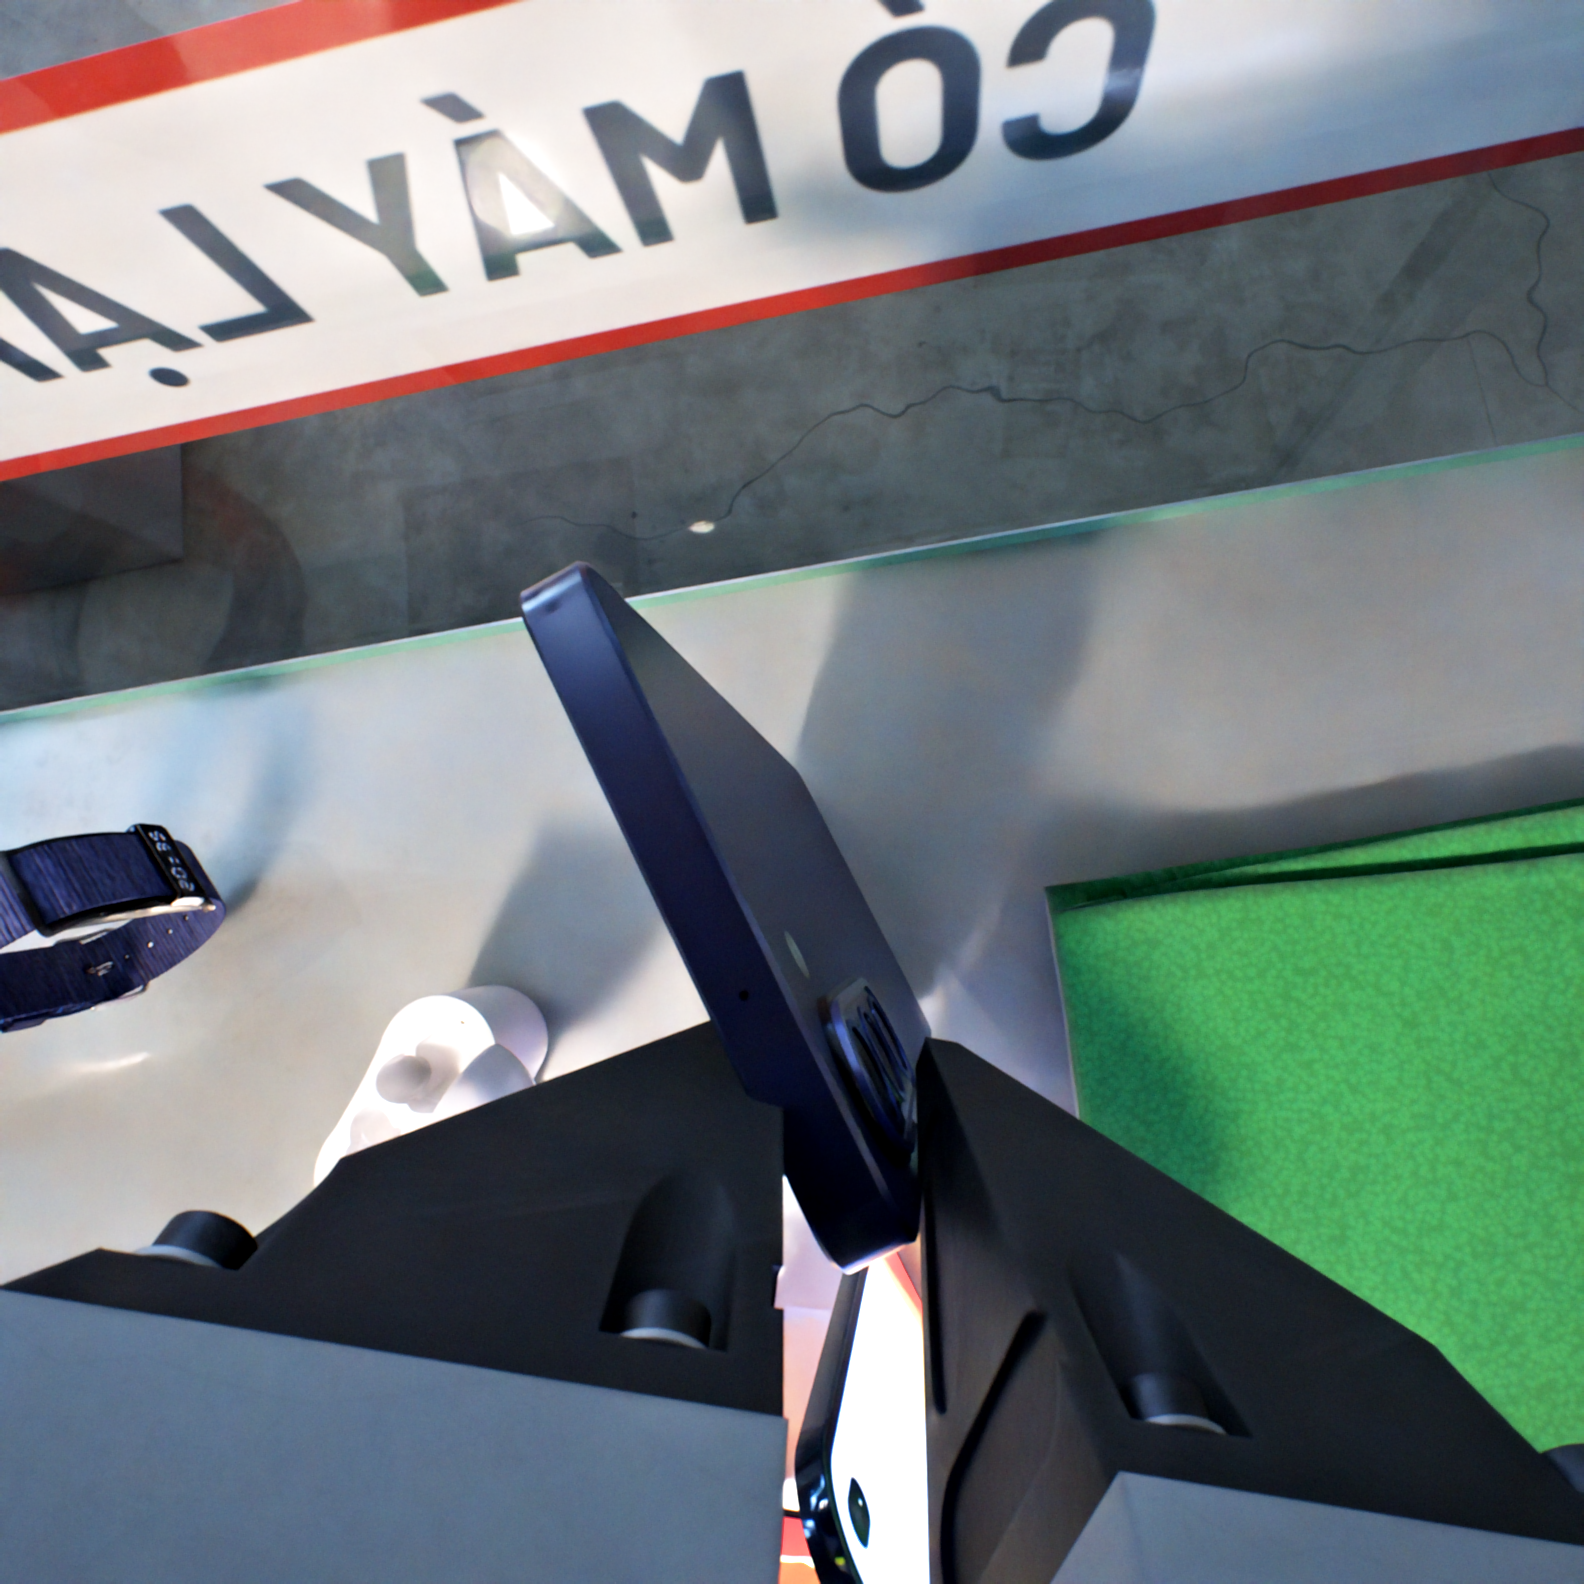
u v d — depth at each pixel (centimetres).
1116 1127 22.2
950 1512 7.4
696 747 10.9
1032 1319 6.6
